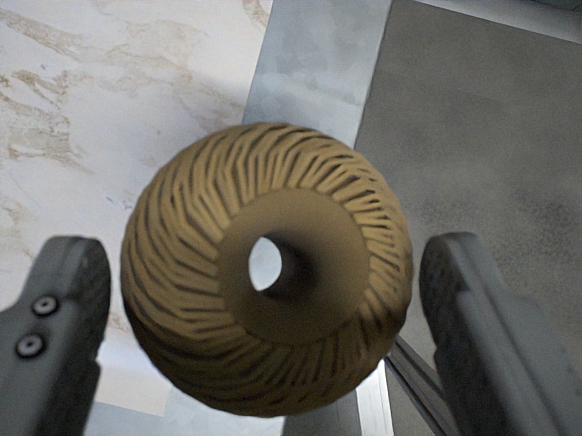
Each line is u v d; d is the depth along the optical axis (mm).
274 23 342
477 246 115
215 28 338
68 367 97
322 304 121
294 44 342
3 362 82
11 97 333
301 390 114
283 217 121
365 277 119
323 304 120
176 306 109
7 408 77
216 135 128
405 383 681
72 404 99
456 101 1209
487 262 111
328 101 342
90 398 104
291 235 141
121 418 332
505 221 1205
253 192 113
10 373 82
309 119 341
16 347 85
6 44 333
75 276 102
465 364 106
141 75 336
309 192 117
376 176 130
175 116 336
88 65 335
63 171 332
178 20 337
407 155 1201
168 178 120
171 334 112
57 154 332
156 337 116
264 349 110
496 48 1215
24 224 331
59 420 93
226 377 110
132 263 122
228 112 337
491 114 1211
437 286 121
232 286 112
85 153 333
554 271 1205
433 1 1212
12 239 330
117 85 335
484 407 98
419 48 1209
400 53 1208
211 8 338
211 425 333
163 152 335
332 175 120
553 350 92
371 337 119
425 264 131
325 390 118
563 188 1211
